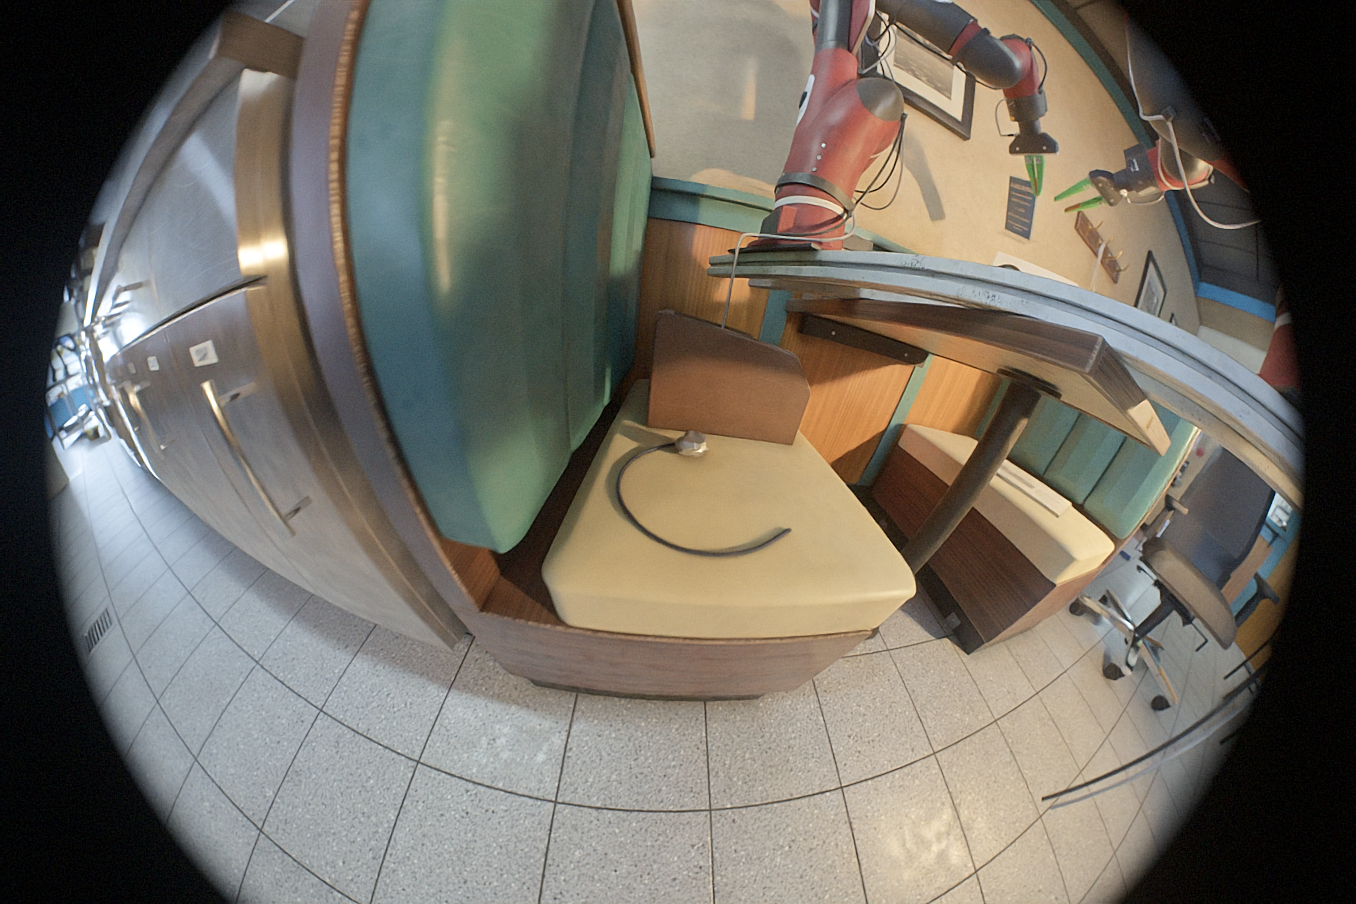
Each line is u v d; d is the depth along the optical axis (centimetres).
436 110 5.9
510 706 38.9
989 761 27.7
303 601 37.9
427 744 28.5
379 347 11.1
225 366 9.6
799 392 44.0
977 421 90.7
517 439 18.1
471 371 13.2
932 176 49.5
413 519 17.2
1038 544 38.6
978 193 48.9
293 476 16.1
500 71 6.7
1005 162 40.8
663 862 21.9
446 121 6.4
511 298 14.1
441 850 15.7
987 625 47.4
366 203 7.3
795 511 32.4
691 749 38.1
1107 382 10.2
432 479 15.8
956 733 35.5
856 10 14.1
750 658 29.8
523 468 19.5
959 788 25.4
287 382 12.6
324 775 15.5
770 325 74.8
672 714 43.3
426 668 39.5
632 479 34.2
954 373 80.5
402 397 12.7
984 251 58.2
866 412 89.8
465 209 9.4
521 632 26.5
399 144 6.2
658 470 36.4
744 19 31.6
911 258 22.6
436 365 11.8
